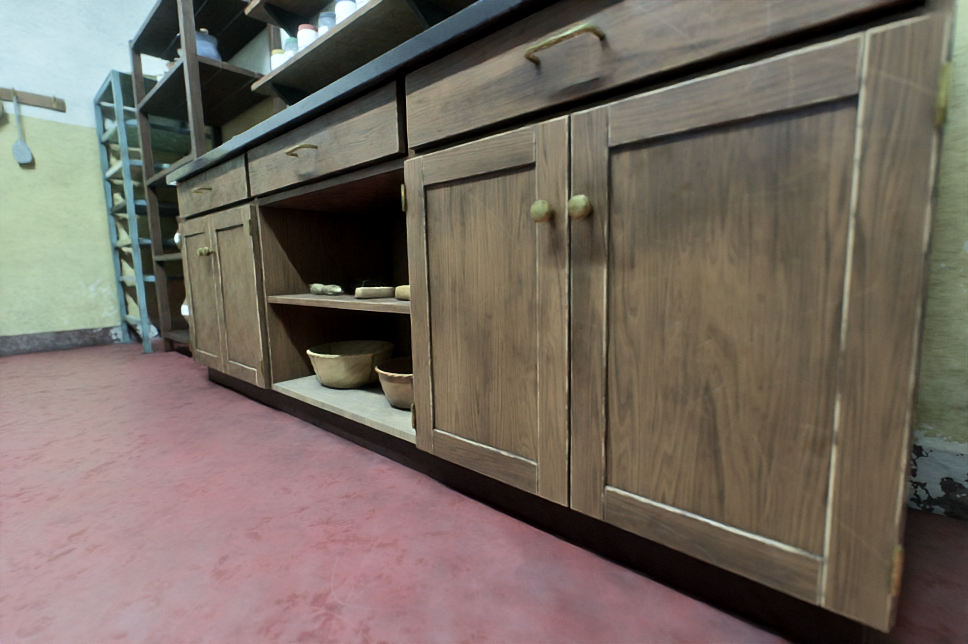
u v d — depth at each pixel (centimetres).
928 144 38.4
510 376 73.4
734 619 56.7
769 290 47.9
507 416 74.8
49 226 271.4
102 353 261.4
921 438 79.1
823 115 43.3
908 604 58.5
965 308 73.9
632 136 55.3
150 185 248.9
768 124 46.4
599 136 58.1
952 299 74.8
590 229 60.4
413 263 85.9
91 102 281.9
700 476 54.8
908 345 40.6
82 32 276.7
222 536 77.1
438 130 77.8
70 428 133.7
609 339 60.9
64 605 61.8
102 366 224.0
